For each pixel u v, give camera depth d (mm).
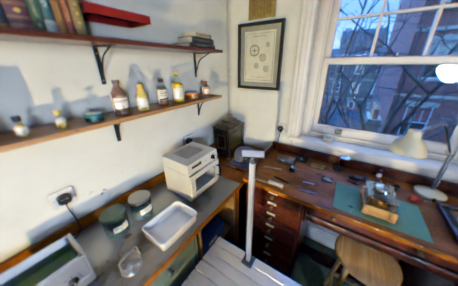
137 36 1000
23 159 727
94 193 977
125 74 987
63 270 626
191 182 1073
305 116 1616
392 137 1338
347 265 1004
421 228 893
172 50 1084
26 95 699
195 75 1421
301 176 1316
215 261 964
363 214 978
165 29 1133
